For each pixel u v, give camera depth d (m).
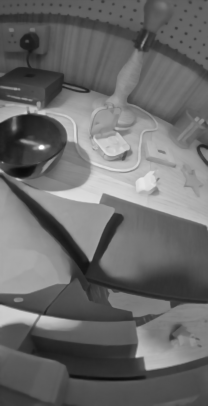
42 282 0.094
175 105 0.379
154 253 0.177
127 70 0.250
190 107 0.363
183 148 0.390
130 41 0.254
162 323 0.188
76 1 0.165
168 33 0.193
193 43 0.191
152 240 0.188
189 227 0.204
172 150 0.345
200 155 0.400
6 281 0.098
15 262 0.109
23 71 0.298
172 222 0.208
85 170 0.279
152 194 0.292
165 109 0.404
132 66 0.239
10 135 0.226
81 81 0.397
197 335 0.181
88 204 0.200
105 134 0.317
